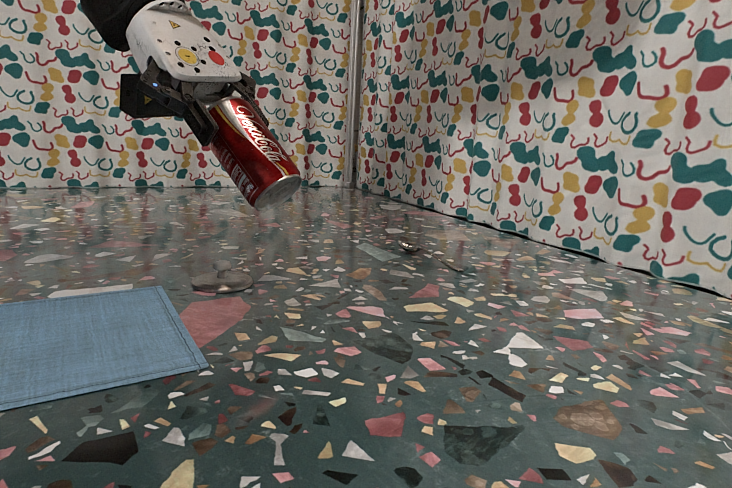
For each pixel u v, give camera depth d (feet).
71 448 0.875
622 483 0.864
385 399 1.091
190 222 2.862
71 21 3.687
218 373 1.164
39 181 3.807
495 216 3.217
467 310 1.675
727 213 2.005
